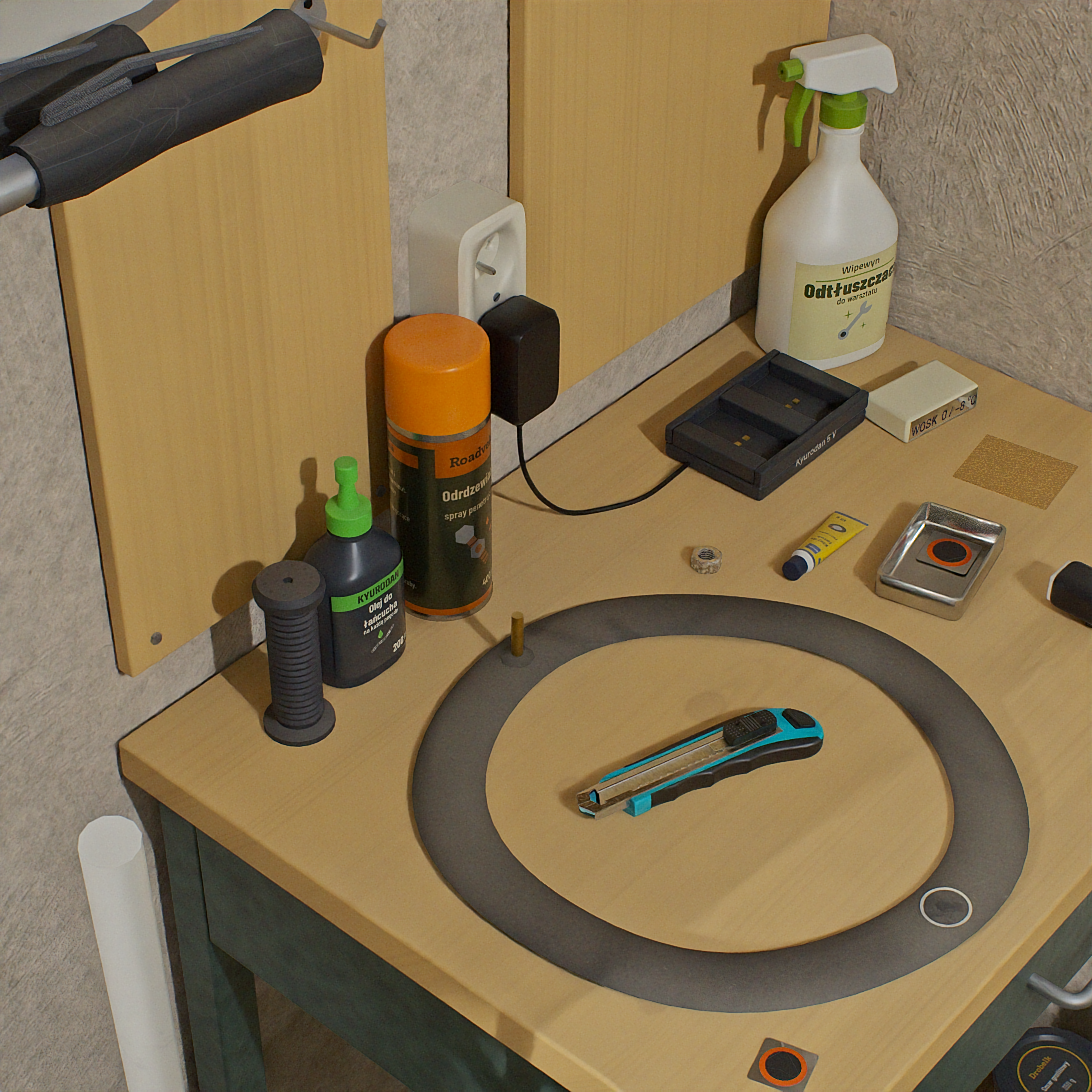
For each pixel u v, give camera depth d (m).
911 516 1.509
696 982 1.179
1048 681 1.380
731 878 1.249
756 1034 1.163
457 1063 1.271
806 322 1.614
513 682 1.364
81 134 0.766
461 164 1.361
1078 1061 1.857
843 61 1.514
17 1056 1.397
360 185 1.270
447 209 1.340
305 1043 1.671
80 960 1.405
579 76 1.389
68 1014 1.420
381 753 1.326
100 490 1.216
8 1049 1.386
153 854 1.418
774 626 1.406
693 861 1.259
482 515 1.384
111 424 1.193
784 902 1.236
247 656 1.393
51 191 0.763
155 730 1.339
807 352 1.630
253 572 1.346
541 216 1.422
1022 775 1.315
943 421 1.596
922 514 1.488
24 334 1.138
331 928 1.295
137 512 1.240
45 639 1.250
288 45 0.824
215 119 0.808
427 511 1.365
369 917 1.226
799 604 1.436
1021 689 1.374
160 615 1.295
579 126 1.412
